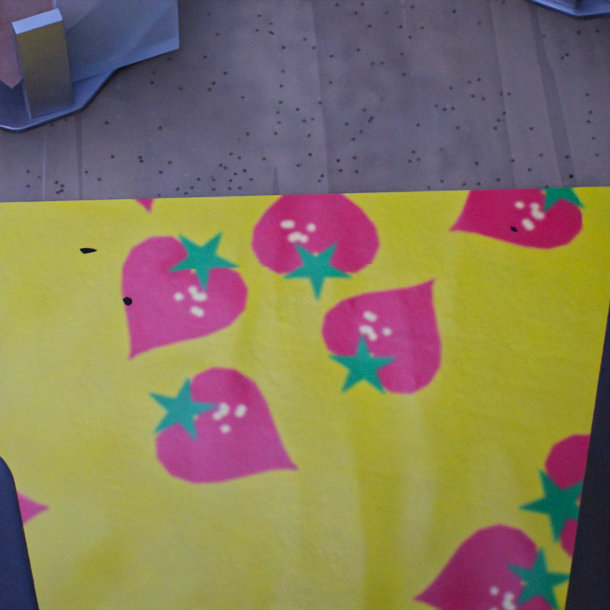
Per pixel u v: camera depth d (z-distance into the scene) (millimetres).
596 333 593
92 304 604
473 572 546
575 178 630
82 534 557
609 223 617
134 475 568
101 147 643
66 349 595
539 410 577
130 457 572
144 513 561
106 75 658
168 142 644
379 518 557
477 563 548
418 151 638
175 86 658
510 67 659
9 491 104
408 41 667
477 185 629
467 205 623
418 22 672
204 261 613
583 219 618
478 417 576
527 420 575
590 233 615
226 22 675
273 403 581
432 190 629
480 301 601
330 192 629
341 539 554
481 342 592
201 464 570
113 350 594
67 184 634
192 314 601
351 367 588
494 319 597
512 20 671
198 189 632
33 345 596
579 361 587
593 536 151
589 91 651
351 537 554
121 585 547
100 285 609
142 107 653
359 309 600
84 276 611
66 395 585
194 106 652
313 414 579
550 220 618
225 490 564
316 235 618
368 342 593
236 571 549
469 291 603
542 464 566
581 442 570
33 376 589
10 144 645
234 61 664
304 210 624
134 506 562
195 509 561
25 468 570
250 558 551
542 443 570
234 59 664
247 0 680
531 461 567
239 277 609
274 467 568
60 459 572
